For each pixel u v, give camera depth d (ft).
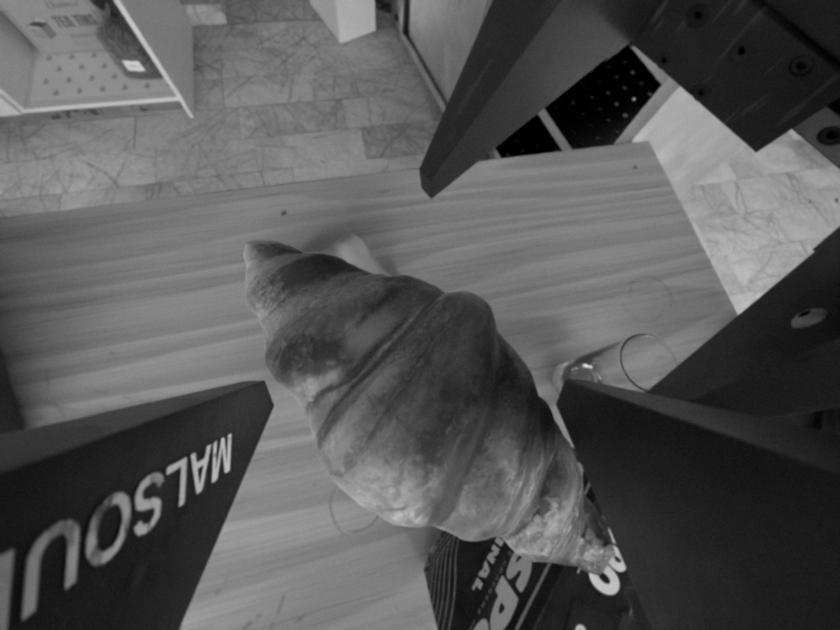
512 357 0.300
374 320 0.285
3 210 4.192
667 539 0.191
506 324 1.469
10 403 1.178
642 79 3.708
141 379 1.281
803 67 0.289
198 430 0.219
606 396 0.251
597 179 1.759
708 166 3.824
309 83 5.230
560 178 1.741
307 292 0.310
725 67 0.328
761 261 4.880
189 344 1.335
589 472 0.275
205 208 1.525
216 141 4.762
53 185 4.351
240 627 1.078
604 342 1.480
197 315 1.373
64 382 1.257
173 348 1.326
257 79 5.170
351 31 5.460
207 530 0.229
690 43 0.338
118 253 1.427
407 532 1.197
